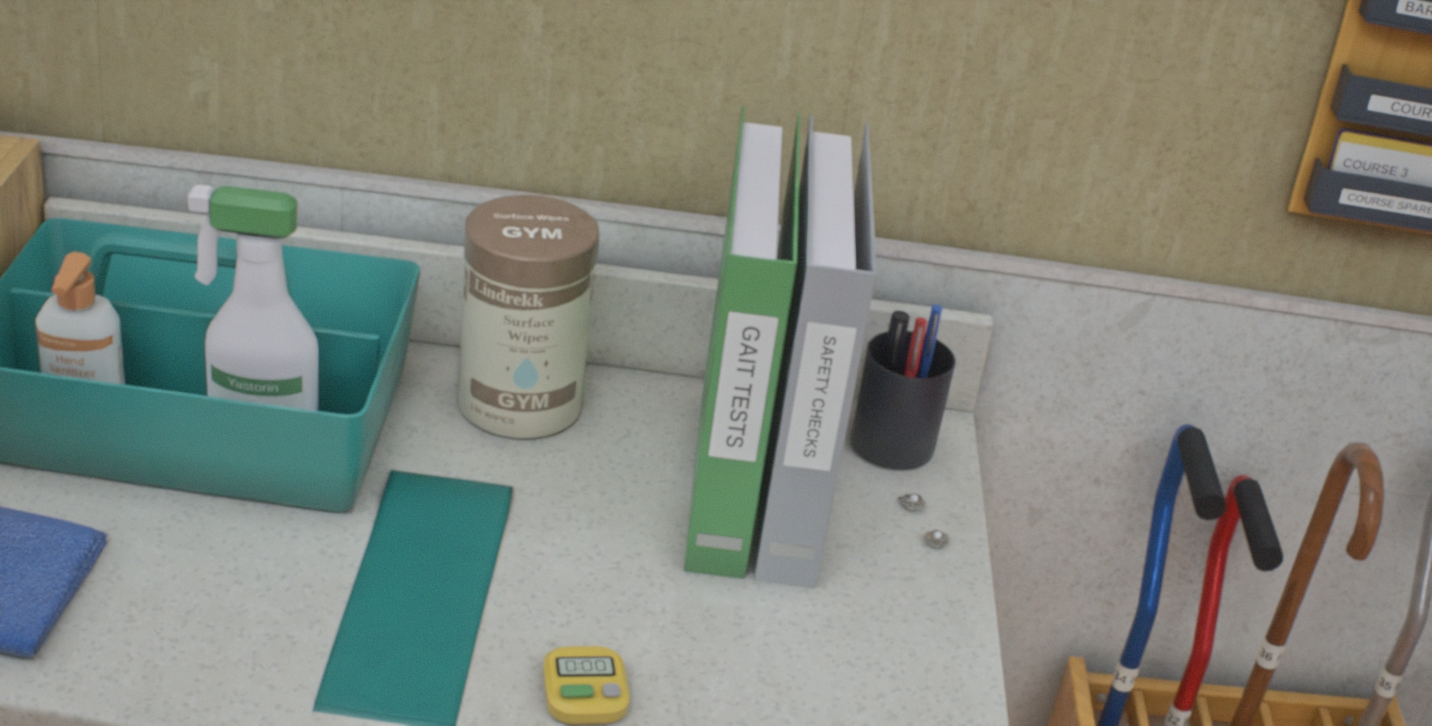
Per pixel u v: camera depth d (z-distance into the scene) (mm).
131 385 1515
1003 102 1560
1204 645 1766
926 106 1566
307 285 1594
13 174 1536
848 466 1590
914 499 1545
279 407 1371
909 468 1593
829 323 1307
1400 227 1596
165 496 1432
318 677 1282
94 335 1398
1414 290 1640
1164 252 1633
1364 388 1693
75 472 1431
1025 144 1581
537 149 1606
